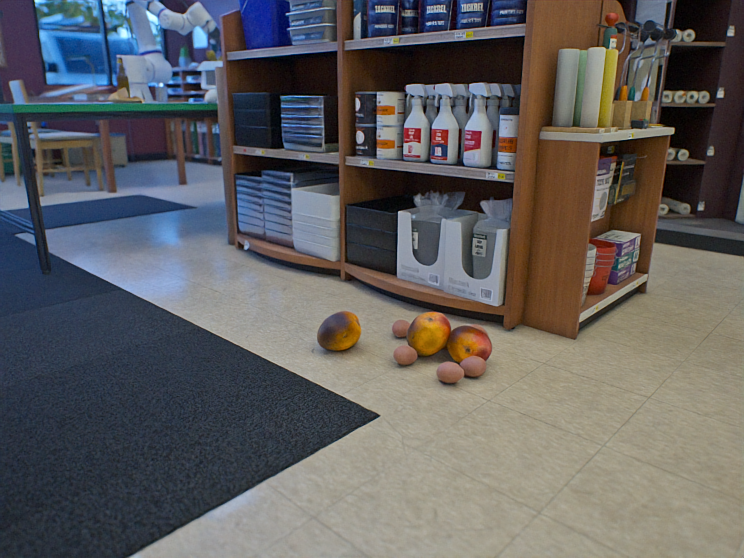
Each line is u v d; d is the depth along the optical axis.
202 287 2.397
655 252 2.974
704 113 3.138
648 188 2.238
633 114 2.070
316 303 2.211
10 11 5.949
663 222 3.124
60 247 3.046
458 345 1.648
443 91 1.970
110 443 1.292
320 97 2.328
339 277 2.537
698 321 2.038
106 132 4.707
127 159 7.179
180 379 1.592
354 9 2.144
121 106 2.624
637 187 2.265
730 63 2.982
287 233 2.648
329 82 2.845
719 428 1.367
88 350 1.774
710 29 3.072
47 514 1.067
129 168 6.619
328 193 2.686
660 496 1.131
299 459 1.241
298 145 2.494
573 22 1.819
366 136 2.238
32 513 1.069
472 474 1.199
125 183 5.414
